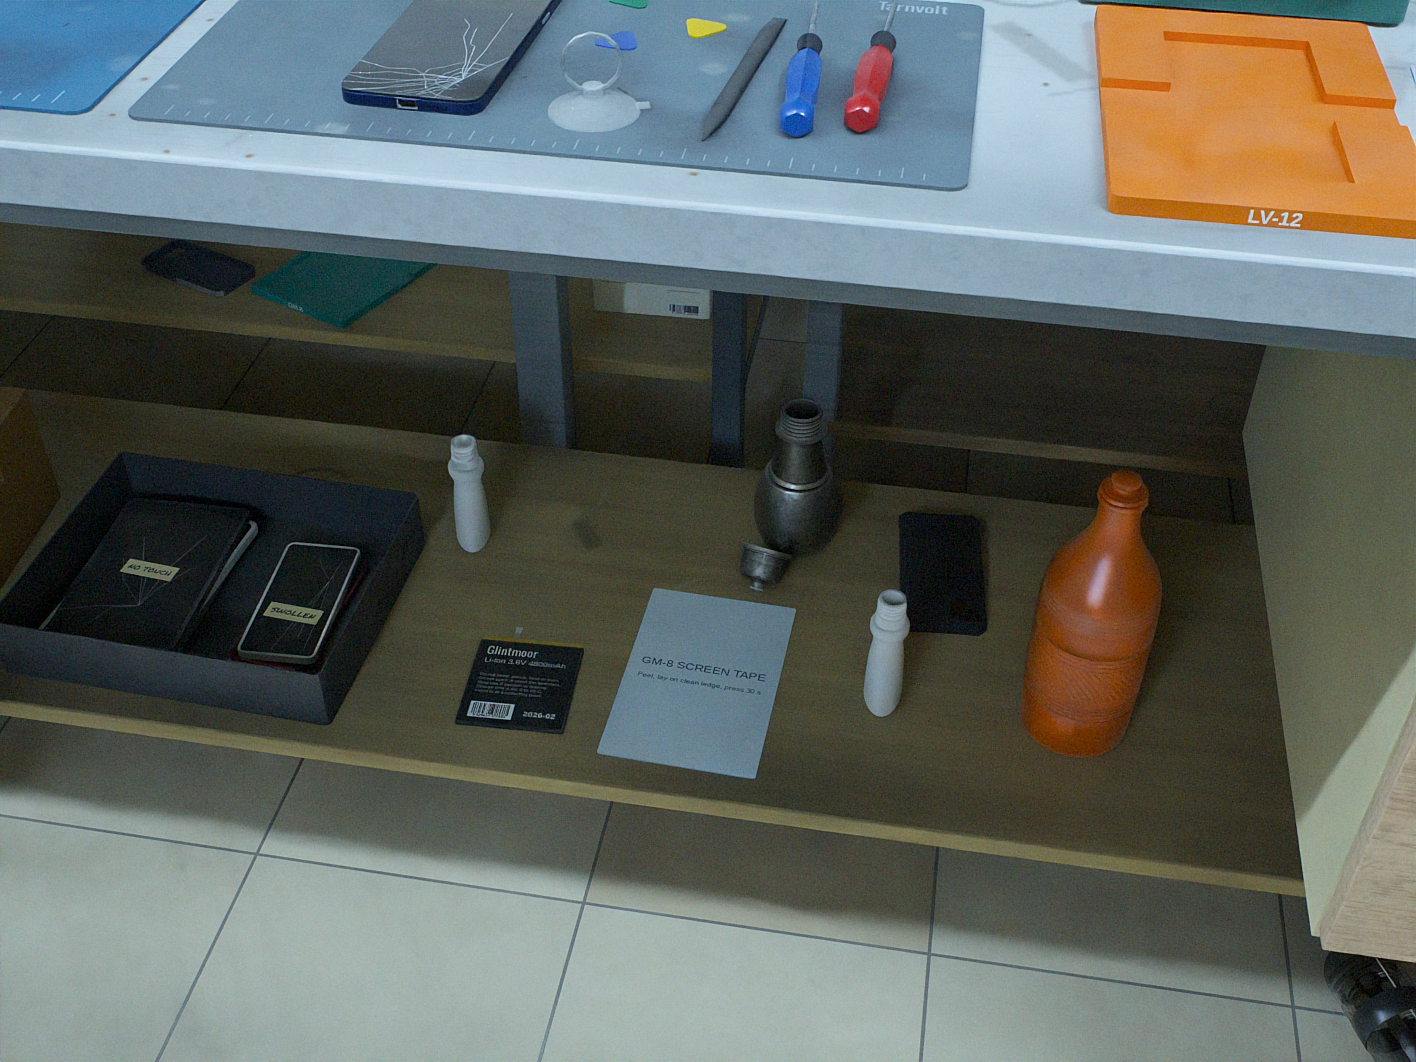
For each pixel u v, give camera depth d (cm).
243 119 75.0
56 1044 127.0
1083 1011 130.0
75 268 182.9
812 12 83.0
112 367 199.2
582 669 137.1
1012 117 76.1
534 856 141.6
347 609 142.3
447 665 137.4
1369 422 101.3
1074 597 120.0
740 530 151.3
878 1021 129.2
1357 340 72.1
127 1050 126.6
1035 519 152.9
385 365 199.8
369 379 197.5
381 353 201.9
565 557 148.2
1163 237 67.6
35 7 85.0
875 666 130.5
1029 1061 126.5
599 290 174.9
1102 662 122.0
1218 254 66.6
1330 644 104.4
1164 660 138.4
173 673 131.6
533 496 155.0
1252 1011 130.0
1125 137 72.6
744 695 134.7
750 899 138.3
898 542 150.2
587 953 133.9
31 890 138.4
